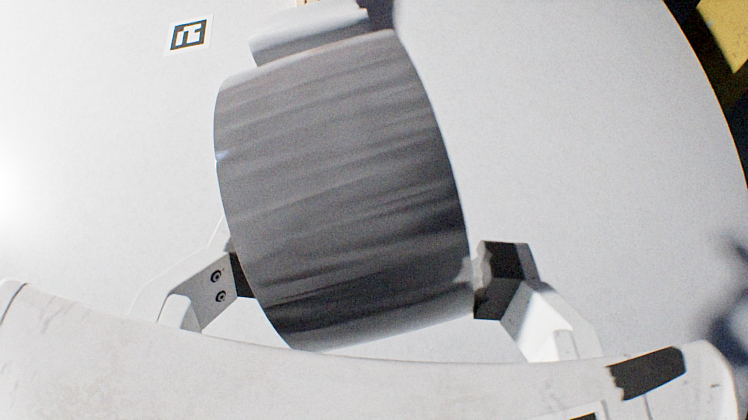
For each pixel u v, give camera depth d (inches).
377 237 3.25
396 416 2.25
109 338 2.43
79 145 12.95
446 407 2.31
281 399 2.29
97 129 13.18
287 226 3.25
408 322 3.87
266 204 3.25
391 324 3.83
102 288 11.33
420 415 2.26
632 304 11.67
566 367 2.56
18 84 14.02
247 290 4.15
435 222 3.23
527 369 2.57
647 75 15.21
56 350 2.21
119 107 13.50
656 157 13.68
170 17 15.01
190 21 14.89
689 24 44.76
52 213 12.04
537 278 3.79
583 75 14.74
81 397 1.98
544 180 13.05
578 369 2.53
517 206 12.71
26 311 2.40
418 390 2.41
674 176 13.45
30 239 11.66
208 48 14.40
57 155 12.80
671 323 11.39
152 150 12.94
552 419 2.17
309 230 3.25
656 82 15.14
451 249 3.31
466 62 14.50
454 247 3.30
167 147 12.99
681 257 12.27
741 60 33.16
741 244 12.53
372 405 2.31
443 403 2.33
